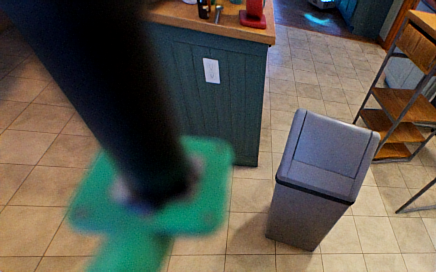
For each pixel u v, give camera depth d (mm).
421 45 1370
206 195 105
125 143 71
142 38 56
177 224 94
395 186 1921
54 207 1264
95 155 1503
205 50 1020
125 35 52
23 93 1673
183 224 95
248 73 1122
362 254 1491
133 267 84
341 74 2885
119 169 84
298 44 3131
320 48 3205
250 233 1414
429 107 1834
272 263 1336
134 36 54
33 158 1403
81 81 54
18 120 1534
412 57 1442
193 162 113
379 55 3506
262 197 1584
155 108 69
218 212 101
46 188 1315
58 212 1254
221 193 107
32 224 1194
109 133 68
